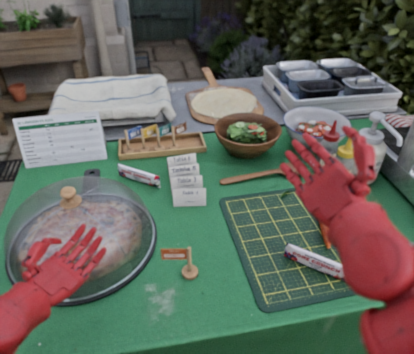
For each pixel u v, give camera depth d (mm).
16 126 1018
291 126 1218
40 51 2330
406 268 326
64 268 622
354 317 703
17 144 2577
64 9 2384
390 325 324
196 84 1617
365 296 349
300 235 844
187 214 908
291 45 2907
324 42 2464
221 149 1165
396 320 323
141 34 4476
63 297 585
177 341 637
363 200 441
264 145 1036
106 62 2807
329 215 456
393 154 995
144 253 770
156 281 742
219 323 666
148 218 885
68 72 2872
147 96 1380
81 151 1088
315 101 1288
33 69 2806
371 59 2037
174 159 1037
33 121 1023
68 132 1057
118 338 641
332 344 782
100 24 2625
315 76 1480
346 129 475
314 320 677
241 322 668
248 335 662
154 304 698
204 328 658
